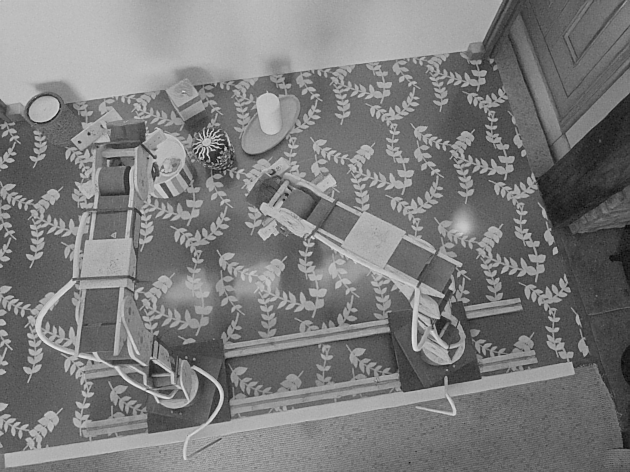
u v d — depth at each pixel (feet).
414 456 5.781
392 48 4.325
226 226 3.964
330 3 3.690
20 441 3.442
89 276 2.159
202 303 3.765
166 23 3.618
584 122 6.266
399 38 4.208
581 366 6.088
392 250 2.283
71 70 3.930
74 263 2.156
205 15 3.606
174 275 3.834
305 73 4.432
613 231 6.680
